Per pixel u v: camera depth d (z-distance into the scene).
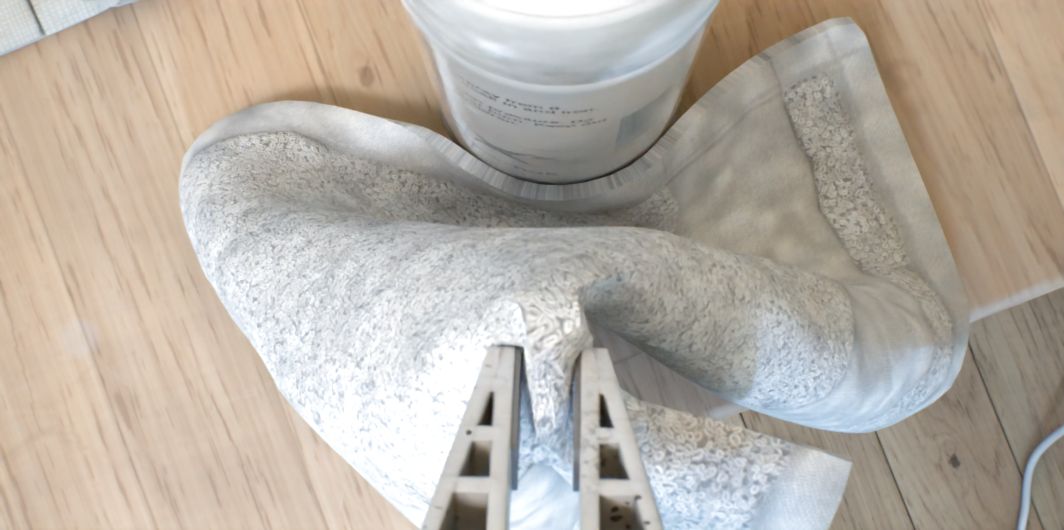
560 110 0.368
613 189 0.486
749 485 0.318
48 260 0.524
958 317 0.501
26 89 0.527
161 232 0.523
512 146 0.432
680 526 0.328
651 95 0.384
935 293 0.503
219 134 0.503
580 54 0.310
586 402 0.300
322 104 0.510
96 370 0.521
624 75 0.342
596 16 0.288
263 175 0.485
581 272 0.312
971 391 1.390
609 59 0.319
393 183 0.509
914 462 1.387
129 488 0.519
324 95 0.525
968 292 0.518
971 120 0.521
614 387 0.302
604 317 0.337
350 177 0.505
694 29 0.336
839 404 0.431
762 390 0.405
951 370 0.489
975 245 0.519
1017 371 1.390
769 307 0.390
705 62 0.524
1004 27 0.523
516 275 0.319
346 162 0.506
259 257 0.436
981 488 1.385
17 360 0.522
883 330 0.452
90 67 0.527
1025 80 0.521
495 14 0.290
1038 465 1.385
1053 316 1.393
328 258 0.410
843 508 1.386
